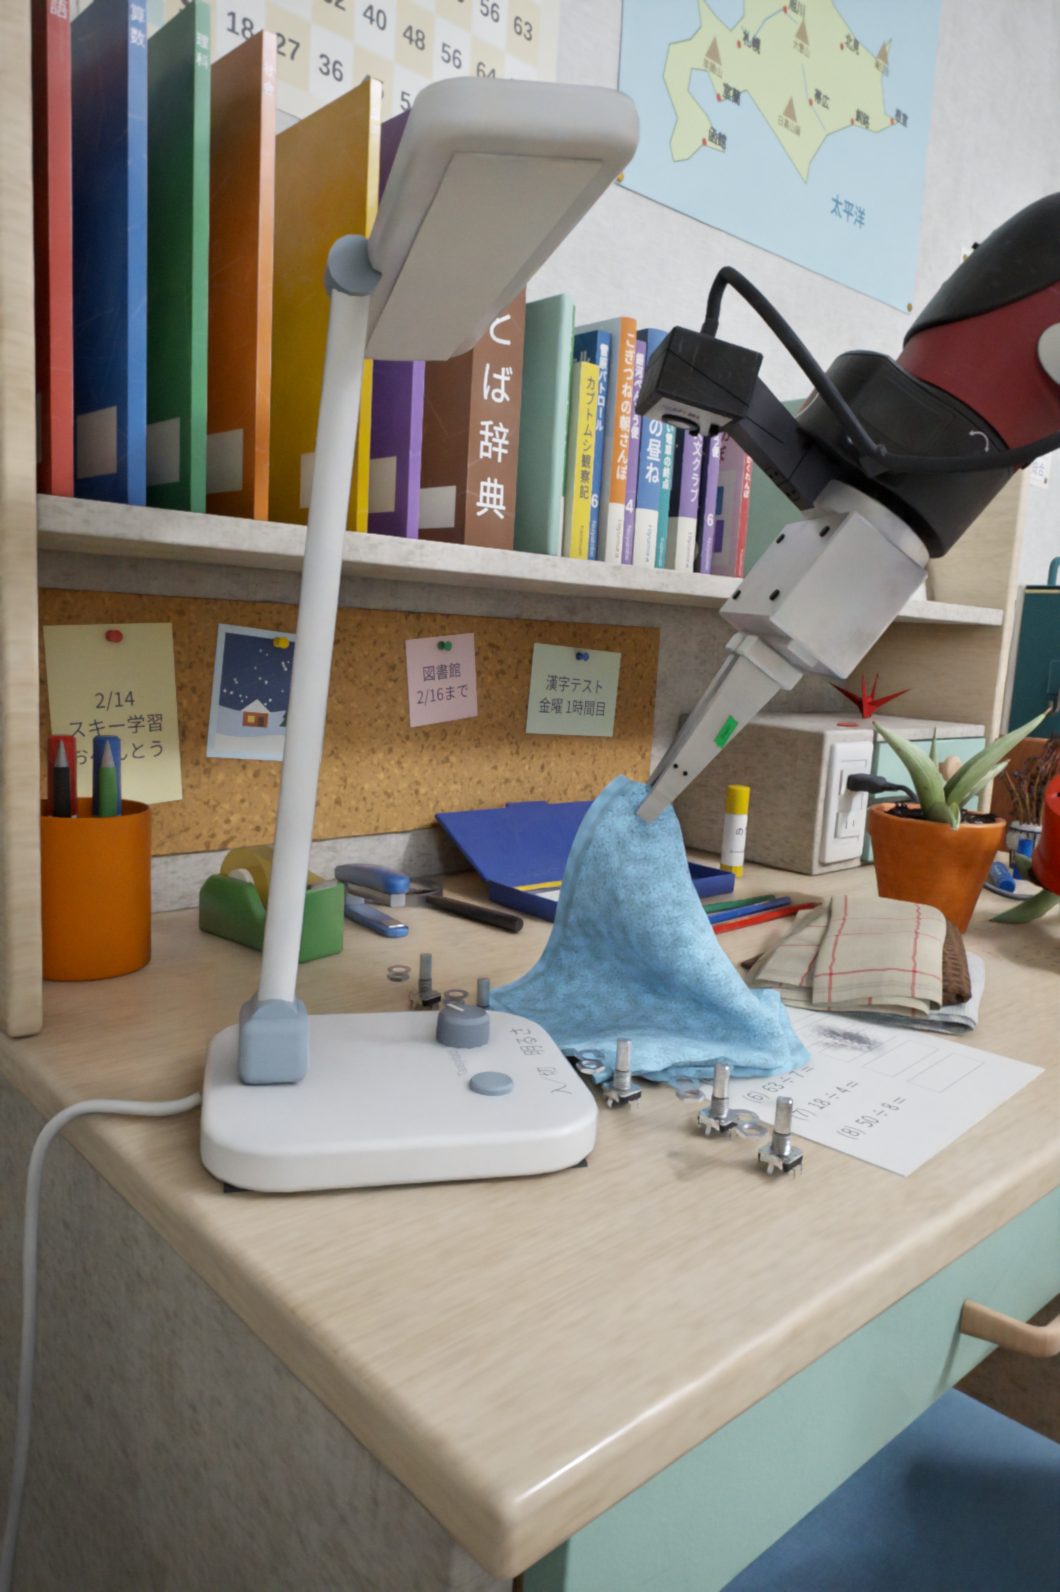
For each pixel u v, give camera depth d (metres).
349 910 0.836
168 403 0.612
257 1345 0.391
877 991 0.668
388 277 0.446
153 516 0.581
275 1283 0.375
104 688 0.765
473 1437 0.308
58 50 0.522
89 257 0.592
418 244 0.402
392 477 0.704
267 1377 0.387
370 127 0.638
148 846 0.689
